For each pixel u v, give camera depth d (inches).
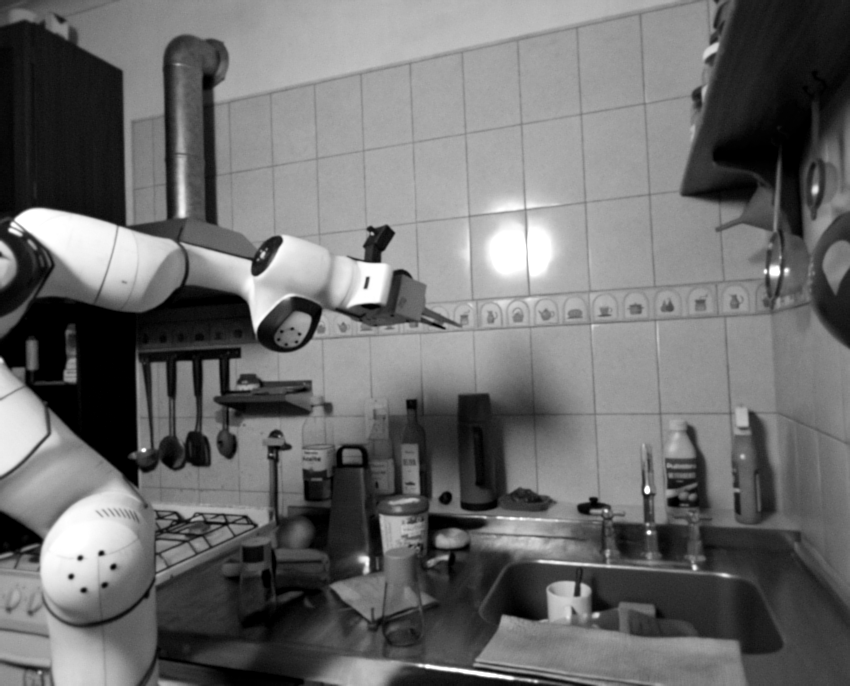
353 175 67.46
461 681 30.85
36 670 49.13
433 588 42.42
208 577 46.47
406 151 65.40
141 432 76.66
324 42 69.12
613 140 58.28
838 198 34.72
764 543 47.68
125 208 78.19
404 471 61.41
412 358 64.67
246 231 72.03
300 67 70.10
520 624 35.17
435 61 64.52
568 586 44.00
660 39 57.07
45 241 27.94
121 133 78.17
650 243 56.98
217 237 64.75
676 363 56.00
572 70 59.72
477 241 62.56
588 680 29.04
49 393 81.76
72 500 27.72
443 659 32.34
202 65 71.20
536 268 60.48
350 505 50.76
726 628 42.69
